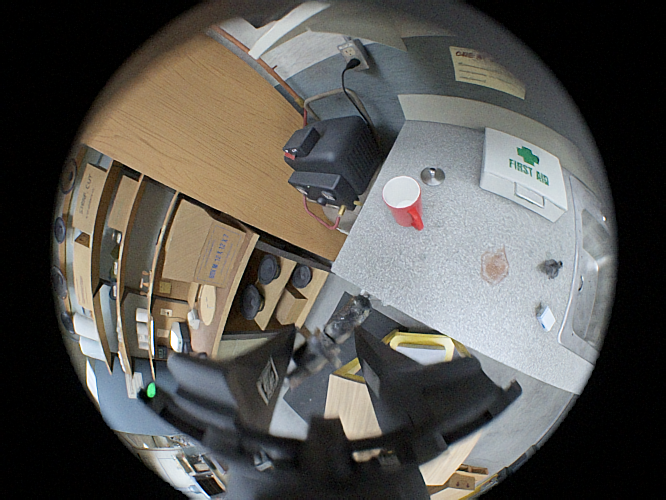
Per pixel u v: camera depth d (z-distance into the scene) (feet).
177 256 1.699
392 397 0.172
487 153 0.766
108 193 1.056
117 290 1.431
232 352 2.883
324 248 3.853
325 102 1.772
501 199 0.851
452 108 0.992
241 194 2.037
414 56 0.664
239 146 1.715
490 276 0.818
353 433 0.907
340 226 2.607
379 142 1.875
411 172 1.323
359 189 1.879
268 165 2.149
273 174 2.272
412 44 0.541
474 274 0.887
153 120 0.710
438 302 0.976
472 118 0.939
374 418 0.896
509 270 0.742
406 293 1.110
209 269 2.201
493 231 0.862
